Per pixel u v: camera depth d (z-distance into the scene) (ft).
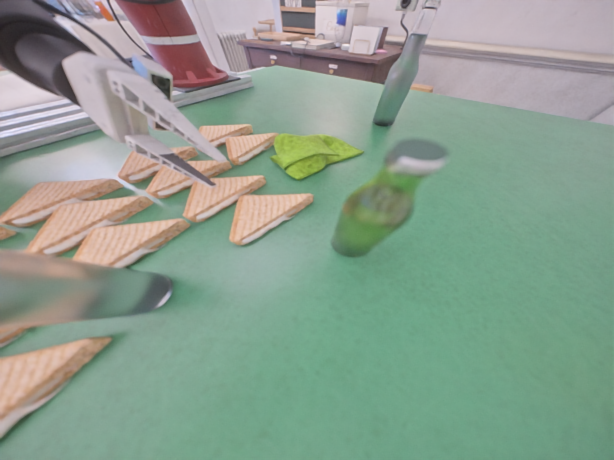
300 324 0.536
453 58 3.850
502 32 3.293
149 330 0.522
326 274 0.632
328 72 3.857
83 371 0.464
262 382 0.456
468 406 0.435
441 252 0.692
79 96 0.545
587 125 1.393
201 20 5.818
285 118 1.394
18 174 0.940
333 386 0.453
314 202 0.846
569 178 0.984
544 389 0.455
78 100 0.566
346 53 3.471
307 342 0.509
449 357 0.493
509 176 0.988
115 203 0.741
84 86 0.509
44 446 0.388
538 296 0.596
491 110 1.547
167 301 0.571
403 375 0.468
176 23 1.220
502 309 0.570
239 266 0.646
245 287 0.601
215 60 6.794
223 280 0.614
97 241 0.631
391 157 0.263
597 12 2.744
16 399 0.390
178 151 0.983
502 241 0.727
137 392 0.442
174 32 1.244
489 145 1.188
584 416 0.427
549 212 0.828
